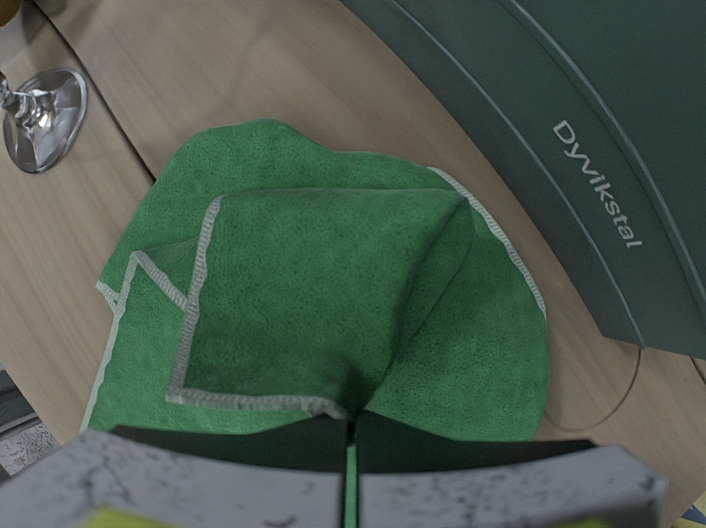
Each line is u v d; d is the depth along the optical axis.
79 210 0.148
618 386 0.154
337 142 0.152
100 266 0.148
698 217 0.065
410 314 0.123
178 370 0.087
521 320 0.141
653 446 0.154
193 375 0.087
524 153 0.123
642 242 0.092
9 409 0.181
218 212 0.119
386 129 0.153
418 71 0.148
